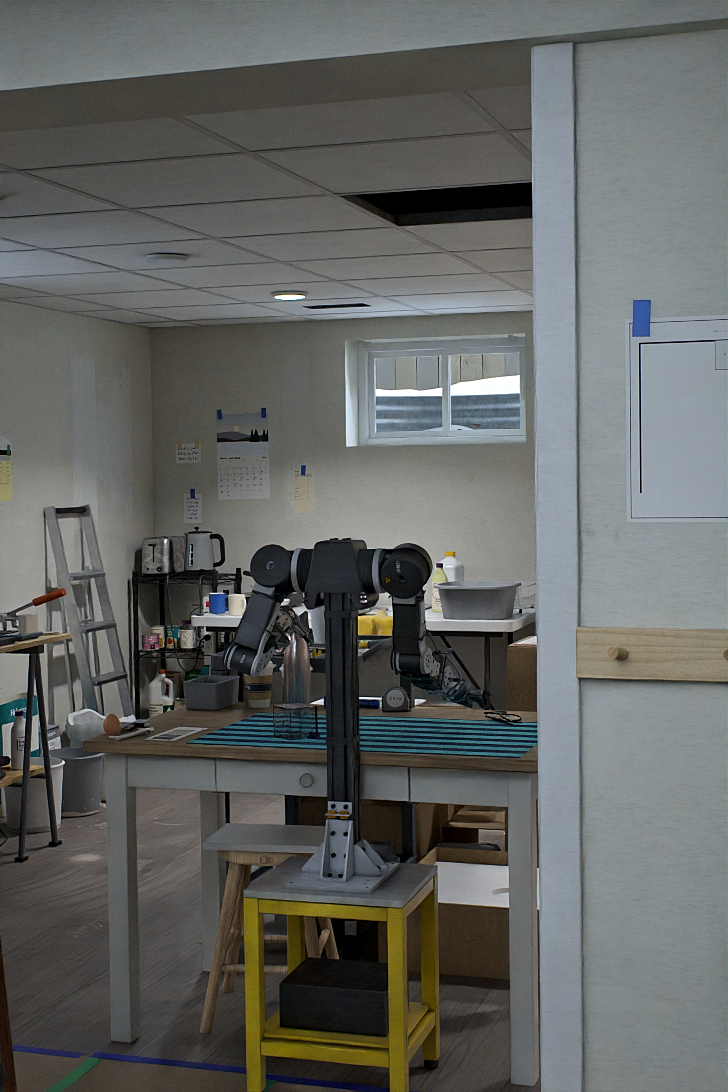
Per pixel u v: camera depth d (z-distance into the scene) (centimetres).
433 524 767.1
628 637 216.6
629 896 220.0
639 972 220.0
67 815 644.5
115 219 463.9
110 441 766.6
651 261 215.5
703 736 216.0
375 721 407.4
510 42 216.4
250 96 245.4
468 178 406.5
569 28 212.6
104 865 565.2
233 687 440.2
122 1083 362.4
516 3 214.7
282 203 440.3
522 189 556.9
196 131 346.1
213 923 441.9
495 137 356.8
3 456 671.6
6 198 426.4
